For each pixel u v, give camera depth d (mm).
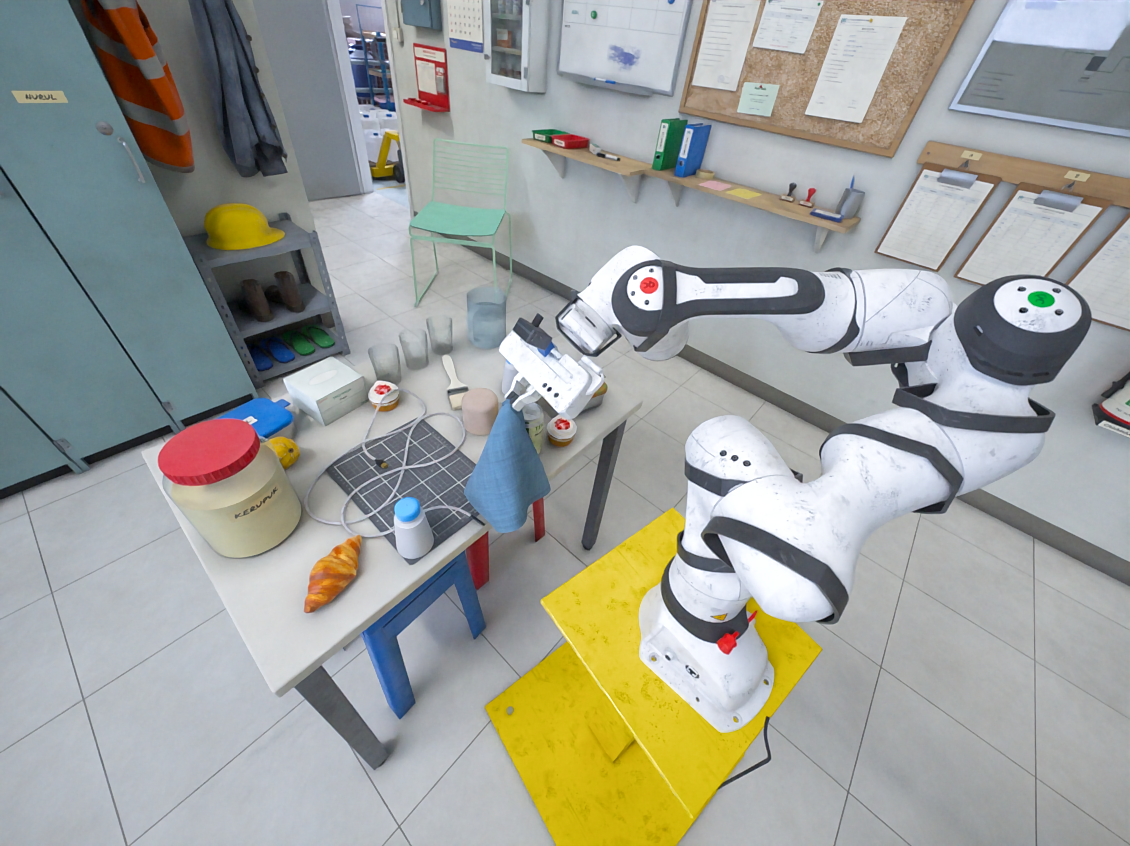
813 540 417
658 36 1929
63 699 1107
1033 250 1457
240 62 1572
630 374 2439
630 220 2442
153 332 1549
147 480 1612
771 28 1660
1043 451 1691
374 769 1044
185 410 1749
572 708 1193
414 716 1154
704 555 558
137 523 1482
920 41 1427
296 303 2006
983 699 1330
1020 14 1278
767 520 439
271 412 886
